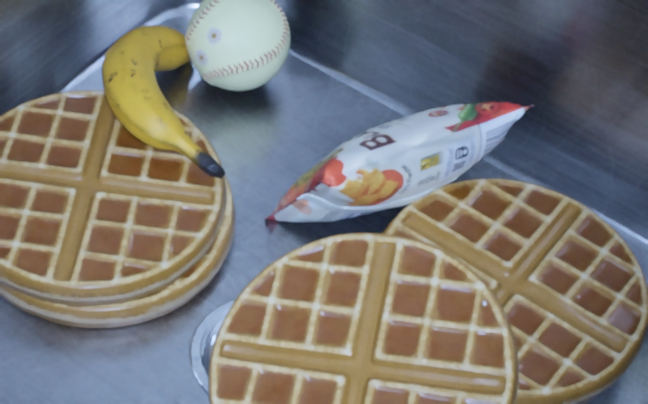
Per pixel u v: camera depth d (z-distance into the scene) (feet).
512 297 2.820
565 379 2.691
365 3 3.239
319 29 3.380
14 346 2.831
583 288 2.849
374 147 2.827
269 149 3.237
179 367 2.817
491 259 2.886
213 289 2.955
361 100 3.361
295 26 3.426
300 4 3.373
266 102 3.340
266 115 3.311
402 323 2.627
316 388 2.594
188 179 2.999
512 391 2.517
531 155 3.175
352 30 3.313
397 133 2.874
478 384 2.548
